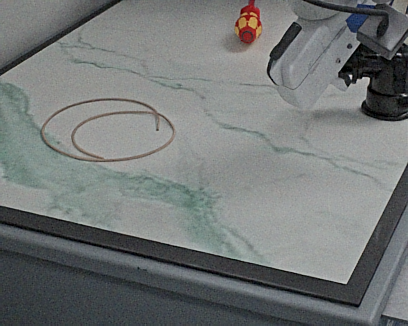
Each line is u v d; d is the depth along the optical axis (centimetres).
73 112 106.0
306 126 101.5
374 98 102.5
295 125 101.8
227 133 100.3
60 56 122.1
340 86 100.9
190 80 113.8
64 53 123.0
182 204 87.0
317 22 93.3
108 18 135.5
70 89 112.1
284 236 81.6
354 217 84.2
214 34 128.5
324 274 76.3
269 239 81.2
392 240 81.6
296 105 96.1
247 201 87.2
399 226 83.7
